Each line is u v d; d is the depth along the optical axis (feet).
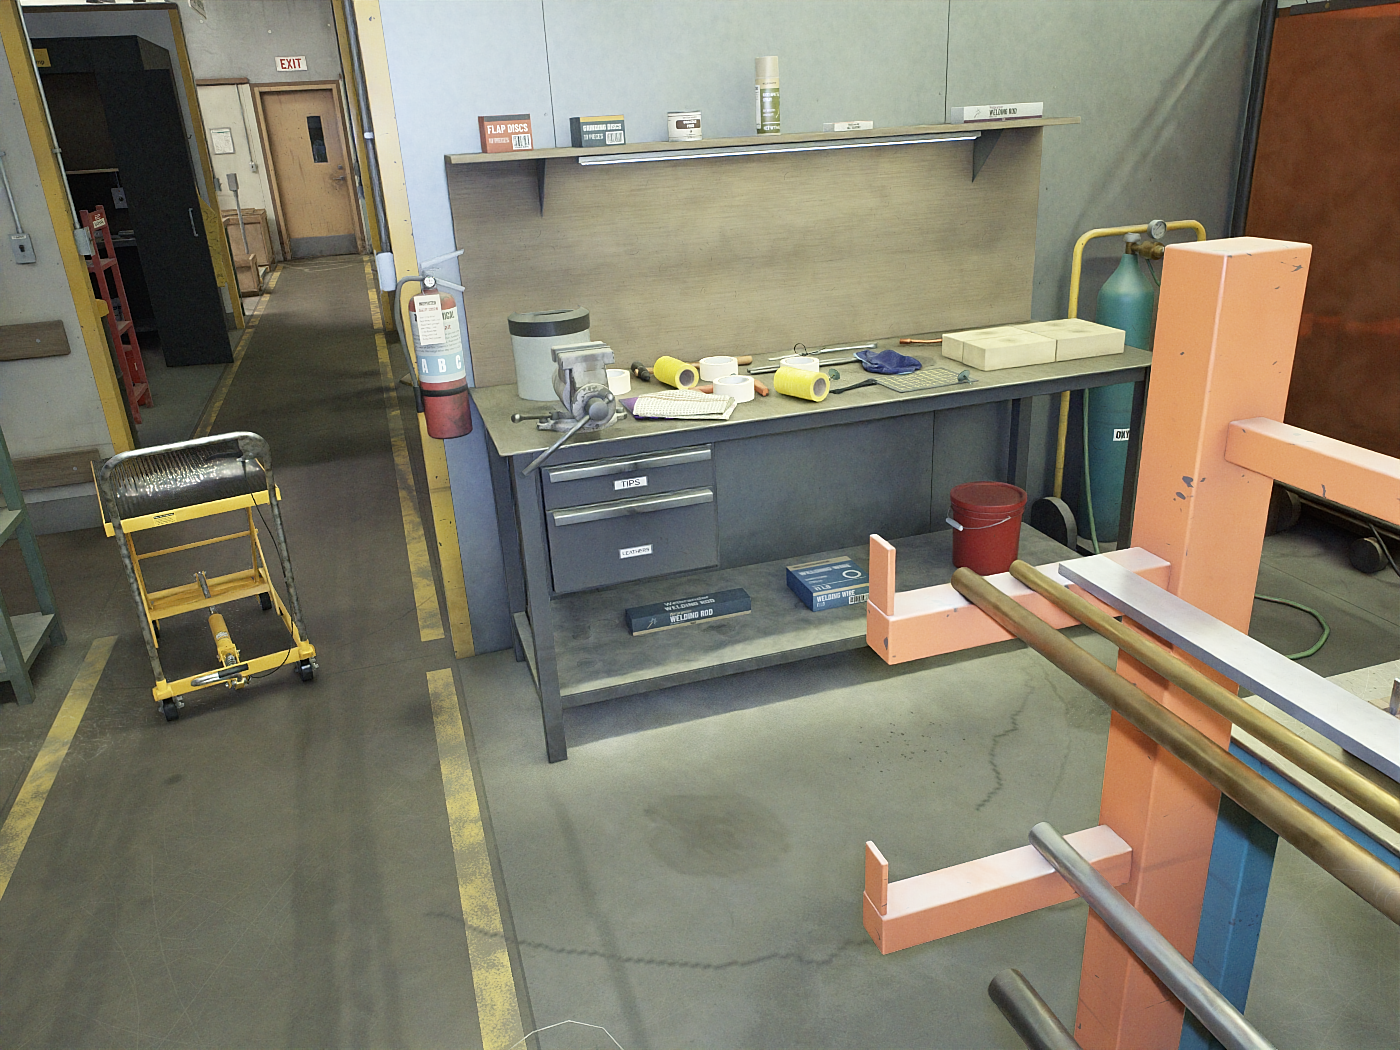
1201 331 3.183
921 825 8.029
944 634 3.276
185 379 24.295
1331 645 10.251
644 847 7.954
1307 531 12.857
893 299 10.871
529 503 8.167
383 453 17.950
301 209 45.702
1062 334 9.762
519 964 6.916
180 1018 6.637
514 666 10.700
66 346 14.209
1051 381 9.304
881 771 8.699
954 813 8.143
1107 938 4.167
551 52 9.176
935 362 9.873
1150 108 11.159
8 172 13.433
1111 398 11.422
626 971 6.812
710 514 8.722
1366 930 6.815
